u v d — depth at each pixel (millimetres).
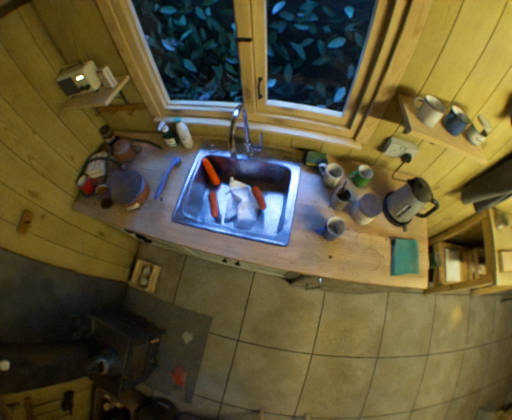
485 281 795
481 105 448
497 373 823
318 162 960
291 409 1188
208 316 1552
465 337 1191
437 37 352
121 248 1566
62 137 850
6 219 570
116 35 571
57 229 917
